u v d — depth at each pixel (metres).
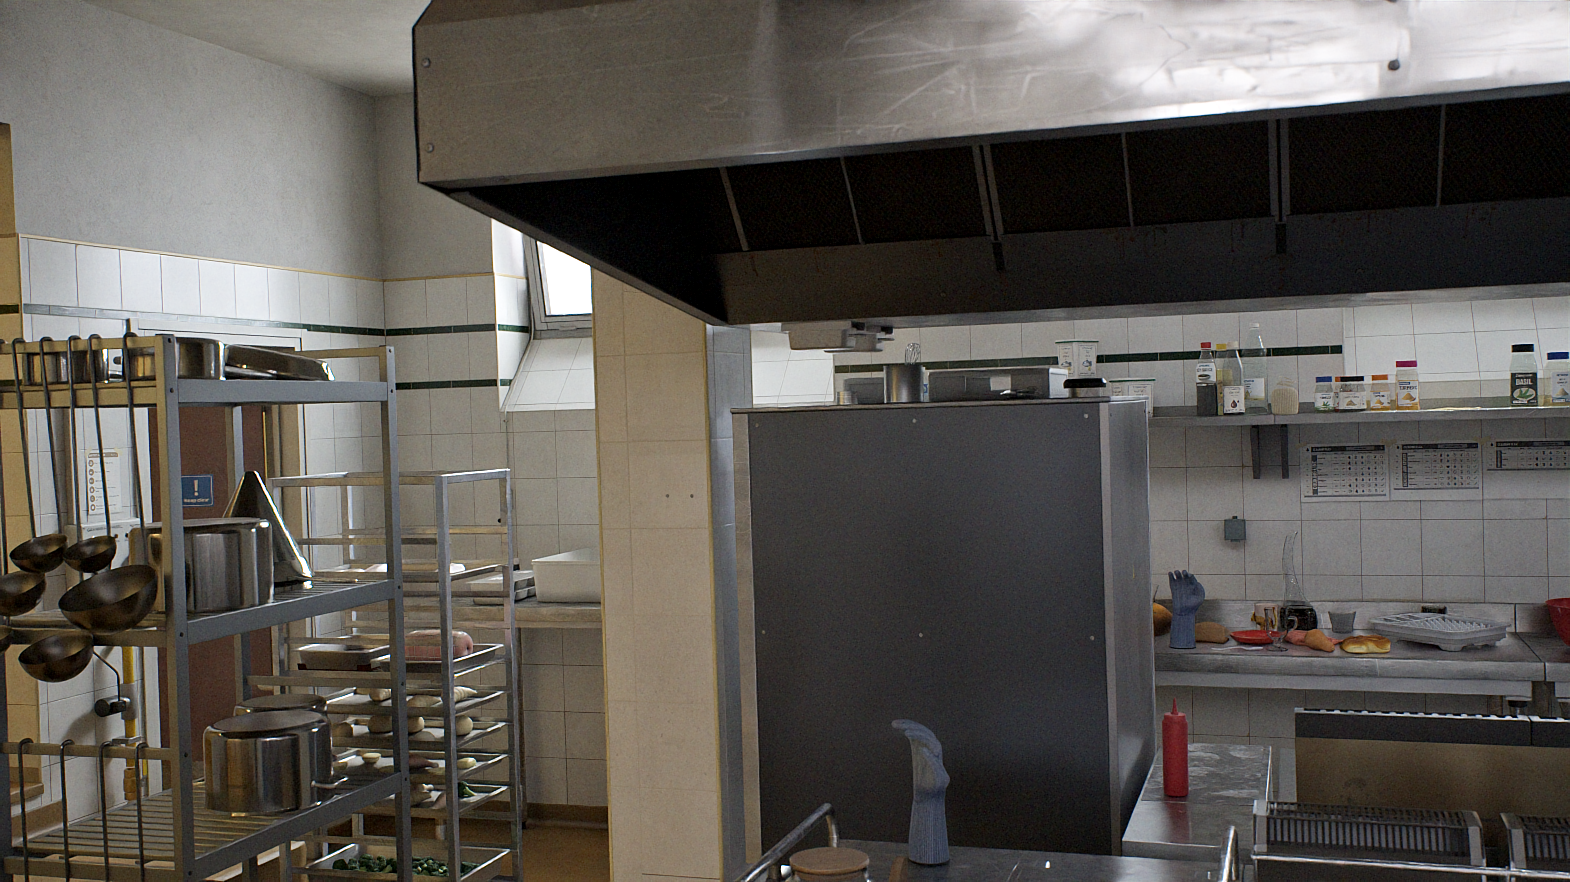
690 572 3.556
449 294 6.789
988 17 1.889
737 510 3.546
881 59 1.932
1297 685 5.087
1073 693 3.322
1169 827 3.112
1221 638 5.379
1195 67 1.816
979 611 3.380
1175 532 5.854
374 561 4.808
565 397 6.684
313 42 5.879
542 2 2.096
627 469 3.597
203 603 3.597
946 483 3.394
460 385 6.787
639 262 2.845
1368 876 2.625
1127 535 3.569
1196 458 5.821
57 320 5.092
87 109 5.252
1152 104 1.832
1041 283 2.945
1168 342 5.839
